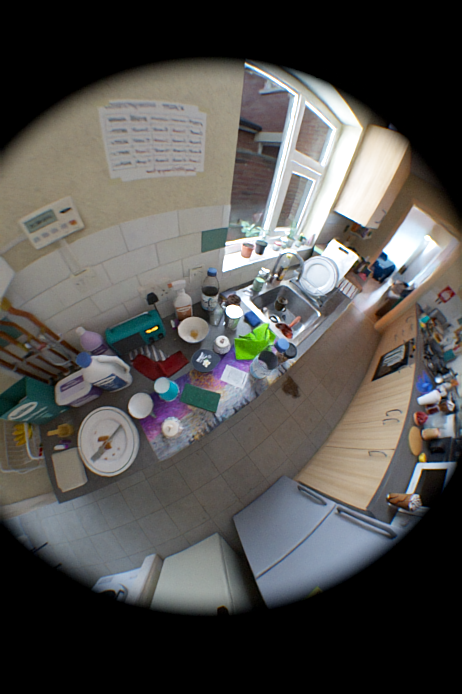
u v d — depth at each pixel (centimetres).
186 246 55.7
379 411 81.3
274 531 49.7
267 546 41.4
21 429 42.8
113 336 55.6
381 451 50.3
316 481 74.1
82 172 20.2
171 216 42.8
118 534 66.3
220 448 118.8
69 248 31.3
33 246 24.4
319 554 23.4
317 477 77.1
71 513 67.2
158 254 51.7
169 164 29.4
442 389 39.8
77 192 23.0
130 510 81.6
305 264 89.8
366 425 82.7
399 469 34.7
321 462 88.9
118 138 18.1
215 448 118.7
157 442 49.1
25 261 25.1
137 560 53.8
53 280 34.1
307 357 171.8
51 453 39.4
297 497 66.4
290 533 42.9
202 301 77.3
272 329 79.3
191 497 93.9
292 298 103.3
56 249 29.2
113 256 42.2
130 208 34.5
